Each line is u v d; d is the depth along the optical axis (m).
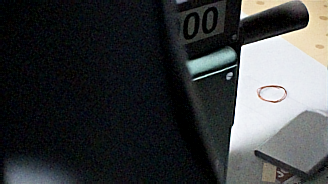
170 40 0.194
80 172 0.159
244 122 0.904
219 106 0.644
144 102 0.182
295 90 0.961
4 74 0.163
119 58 0.178
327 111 0.927
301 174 0.824
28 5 0.167
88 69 0.170
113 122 0.171
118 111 0.173
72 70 0.167
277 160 0.836
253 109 0.925
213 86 0.630
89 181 0.159
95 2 0.176
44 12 0.167
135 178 0.167
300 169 0.822
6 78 0.163
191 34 0.606
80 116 0.165
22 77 0.164
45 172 0.157
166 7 0.197
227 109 0.651
